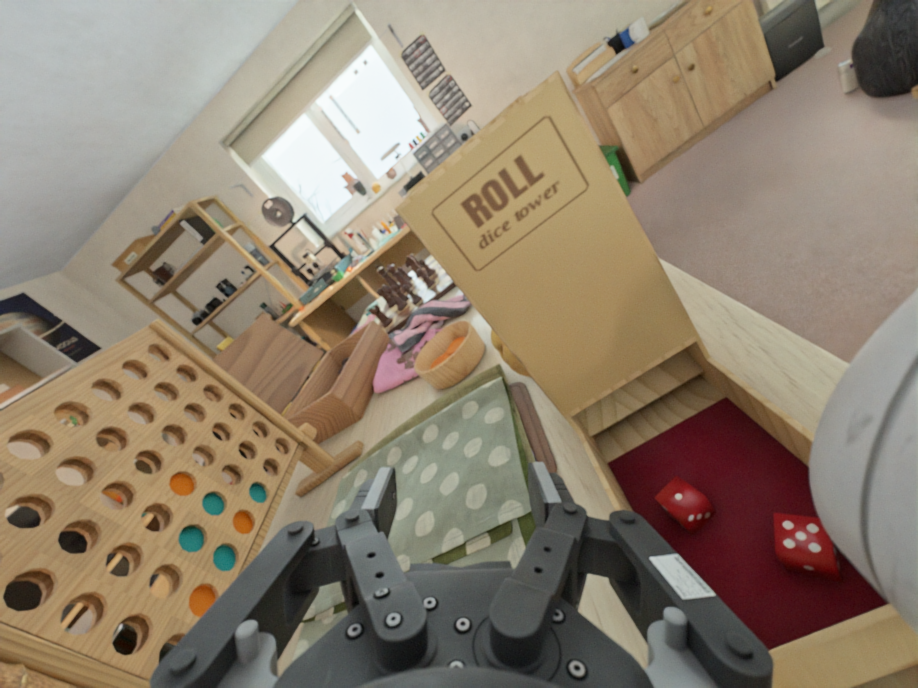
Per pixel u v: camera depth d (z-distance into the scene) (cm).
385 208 288.0
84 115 185.4
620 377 21.1
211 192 280.0
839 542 7.6
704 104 226.7
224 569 31.4
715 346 25.6
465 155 15.9
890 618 10.7
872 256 107.5
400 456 38.1
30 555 22.6
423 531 28.4
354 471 41.3
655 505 20.2
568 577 11.4
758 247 138.6
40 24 134.9
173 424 34.8
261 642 9.9
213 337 333.5
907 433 5.7
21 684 15.8
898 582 6.2
